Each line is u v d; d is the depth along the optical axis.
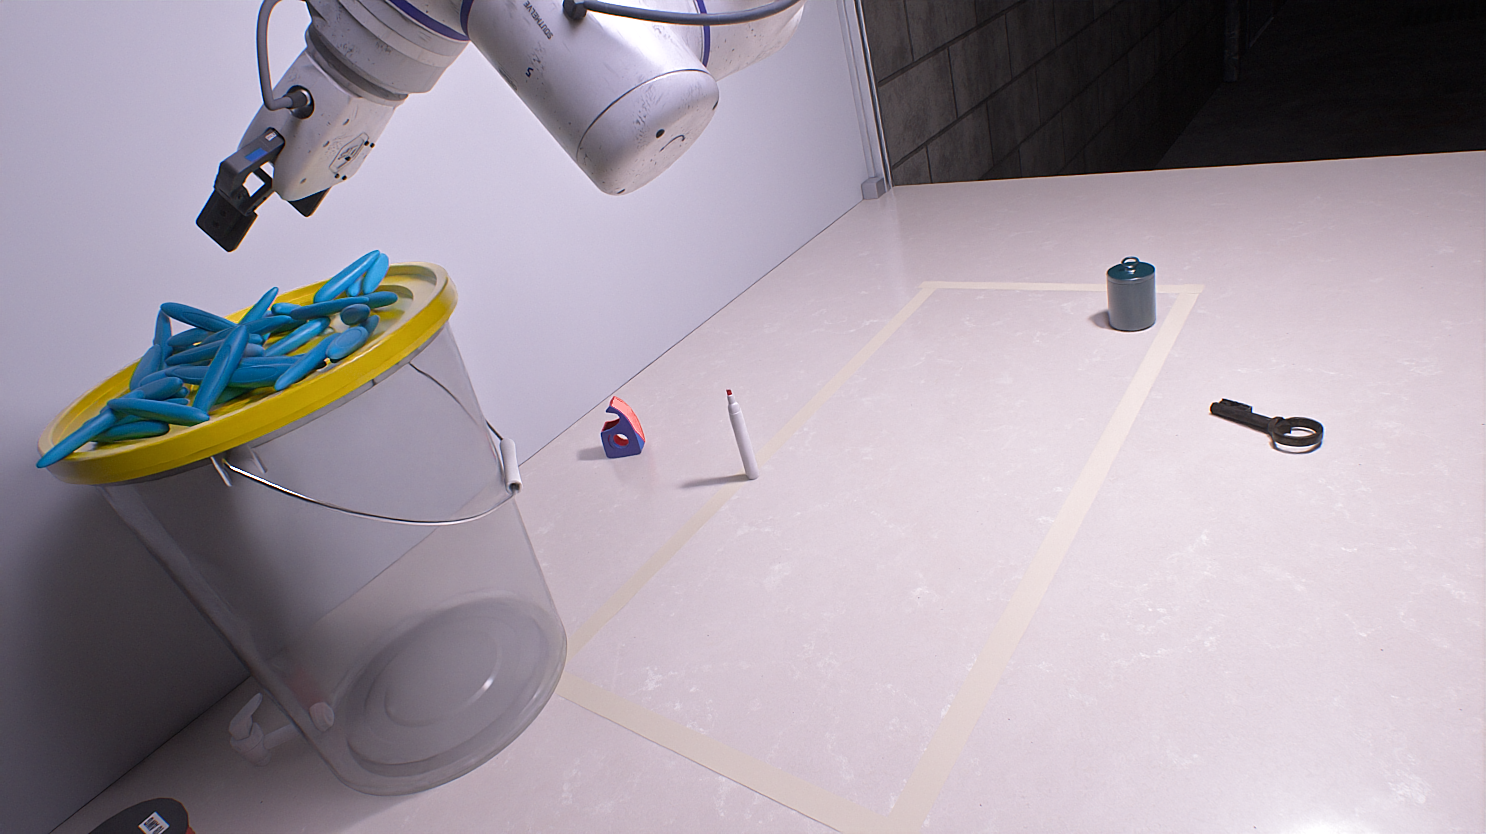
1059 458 0.898
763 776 0.653
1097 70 3.198
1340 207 1.230
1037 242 1.412
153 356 0.669
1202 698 0.611
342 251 0.976
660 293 1.399
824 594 0.814
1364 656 0.605
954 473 0.924
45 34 0.743
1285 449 0.816
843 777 0.634
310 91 0.548
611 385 1.334
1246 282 1.114
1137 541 0.764
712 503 0.998
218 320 0.717
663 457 1.122
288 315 0.713
